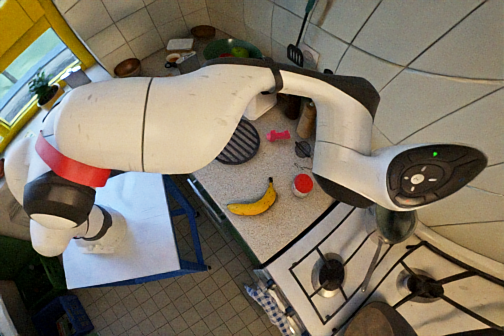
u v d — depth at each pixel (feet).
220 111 0.740
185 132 0.744
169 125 0.730
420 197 0.593
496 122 1.317
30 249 5.581
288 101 2.305
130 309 5.668
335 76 0.709
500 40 1.201
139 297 5.668
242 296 5.136
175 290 5.503
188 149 0.776
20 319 5.470
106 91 0.721
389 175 0.620
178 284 5.518
